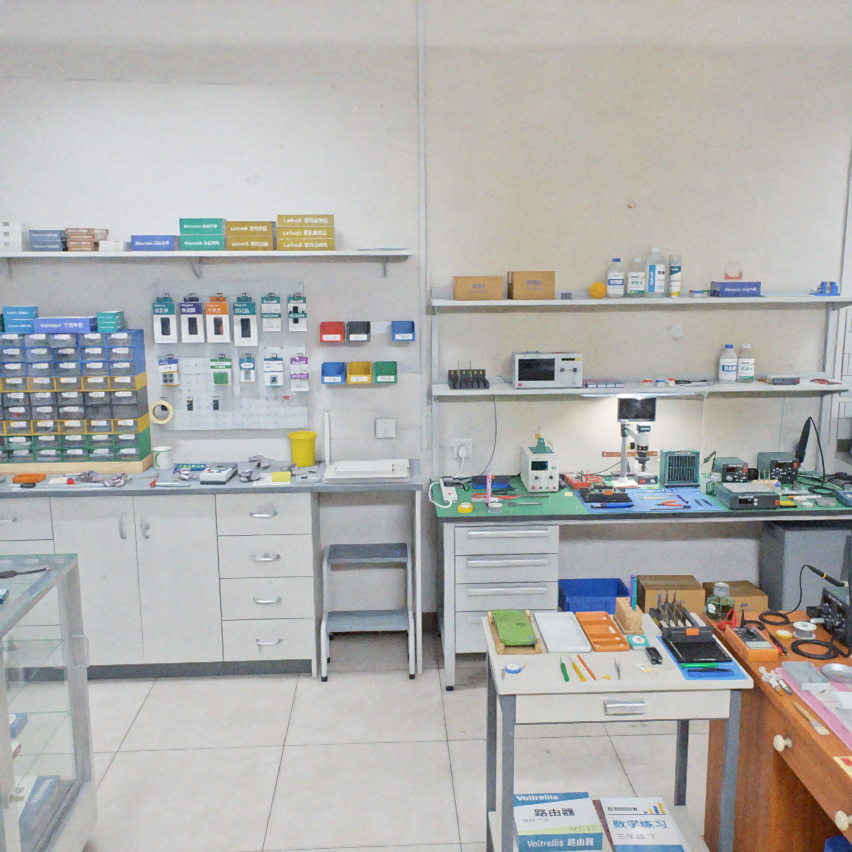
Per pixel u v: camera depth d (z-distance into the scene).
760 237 4.109
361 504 4.253
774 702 2.166
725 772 2.319
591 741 3.399
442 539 4.228
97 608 3.807
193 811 2.993
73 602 2.694
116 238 3.979
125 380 3.913
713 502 3.773
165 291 4.007
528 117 3.965
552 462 3.926
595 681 2.234
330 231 3.830
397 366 4.129
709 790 2.711
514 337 4.141
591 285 3.923
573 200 4.039
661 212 4.067
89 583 3.786
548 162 4.004
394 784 3.132
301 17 3.847
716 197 4.067
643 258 4.102
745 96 3.992
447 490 3.887
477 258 4.067
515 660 2.351
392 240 4.035
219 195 3.965
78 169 3.919
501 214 4.036
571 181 4.024
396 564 4.316
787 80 3.988
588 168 4.017
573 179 4.023
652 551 4.363
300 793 3.086
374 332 4.103
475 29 3.888
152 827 2.913
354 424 4.181
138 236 3.798
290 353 4.083
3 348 3.862
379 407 4.171
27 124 3.876
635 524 4.334
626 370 4.193
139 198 3.952
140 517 3.744
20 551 3.747
